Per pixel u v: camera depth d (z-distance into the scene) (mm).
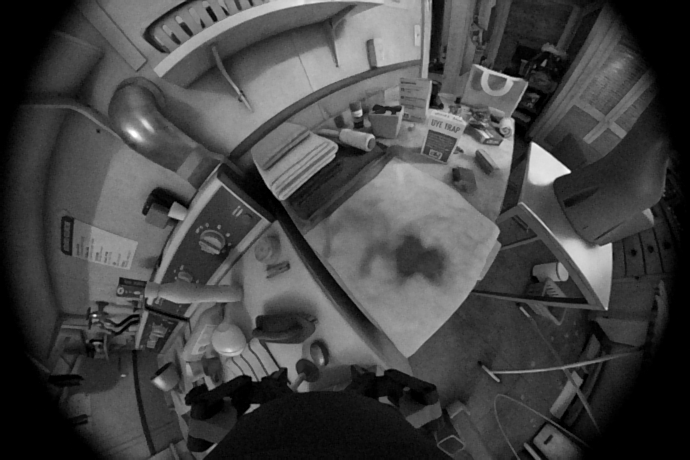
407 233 240
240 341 167
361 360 147
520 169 858
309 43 209
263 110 288
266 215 313
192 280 243
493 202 201
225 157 286
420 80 257
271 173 215
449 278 178
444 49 895
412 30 273
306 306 216
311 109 379
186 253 216
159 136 97
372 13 181
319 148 219
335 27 195
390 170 315
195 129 192
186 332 236
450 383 381
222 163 239
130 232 135
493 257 513
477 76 249
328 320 195
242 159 340
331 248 271
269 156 205
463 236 200
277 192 221
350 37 238
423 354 586
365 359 147
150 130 79
